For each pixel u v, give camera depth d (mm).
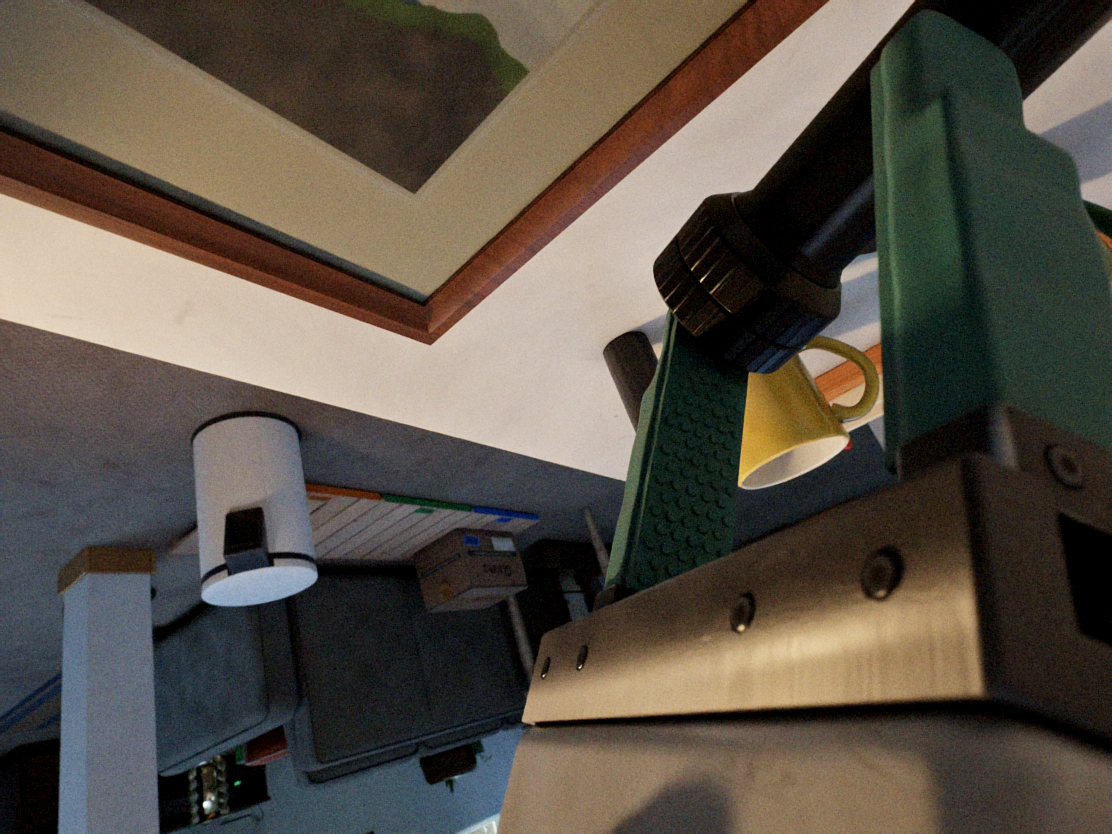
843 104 140
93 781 1703
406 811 6164
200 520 1505
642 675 90
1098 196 434
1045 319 73
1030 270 78
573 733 106
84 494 1705
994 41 120
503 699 3125
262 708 2228
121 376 1353
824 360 540
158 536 2051
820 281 156
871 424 1603
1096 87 329
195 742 2401
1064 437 63
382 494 2305
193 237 219
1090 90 330
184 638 2580
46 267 232
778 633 65
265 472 1542
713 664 74
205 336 288
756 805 58
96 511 1800
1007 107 106
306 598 2537
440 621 3055
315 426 1763
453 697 2879
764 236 153
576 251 316
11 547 1829
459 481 2419
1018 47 120
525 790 115
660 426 157
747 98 264
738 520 4680
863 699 52
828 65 262
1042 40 119
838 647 57
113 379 1353
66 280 239
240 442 1557
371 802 5928
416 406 399
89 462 1586
